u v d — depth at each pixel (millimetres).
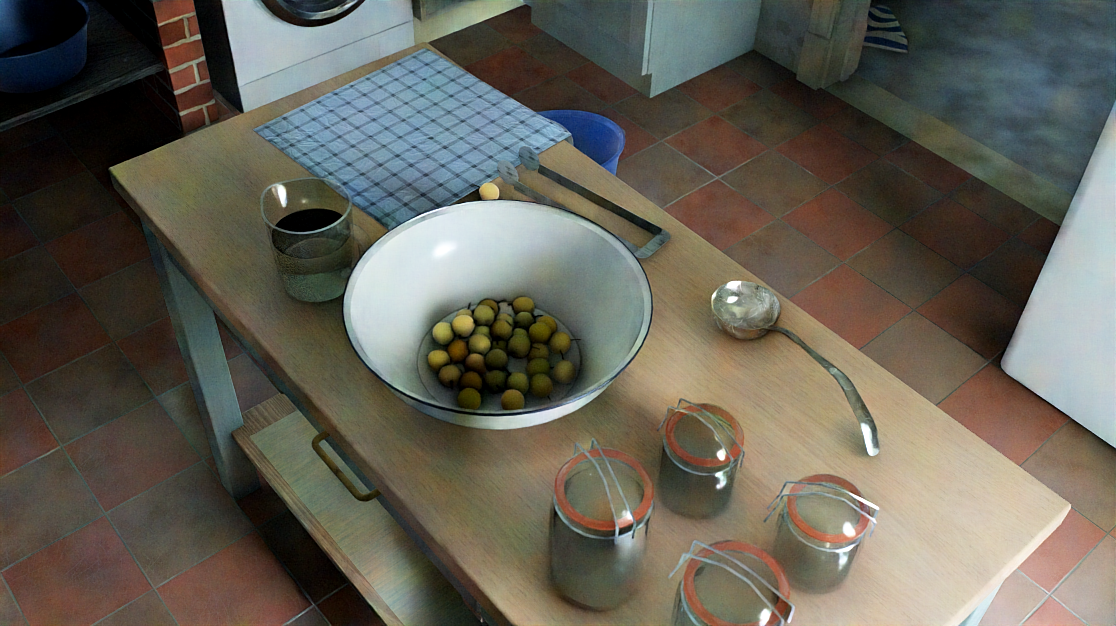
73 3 2934
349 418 1332
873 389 1385
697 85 3325
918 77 3393
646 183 2976
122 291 2633
